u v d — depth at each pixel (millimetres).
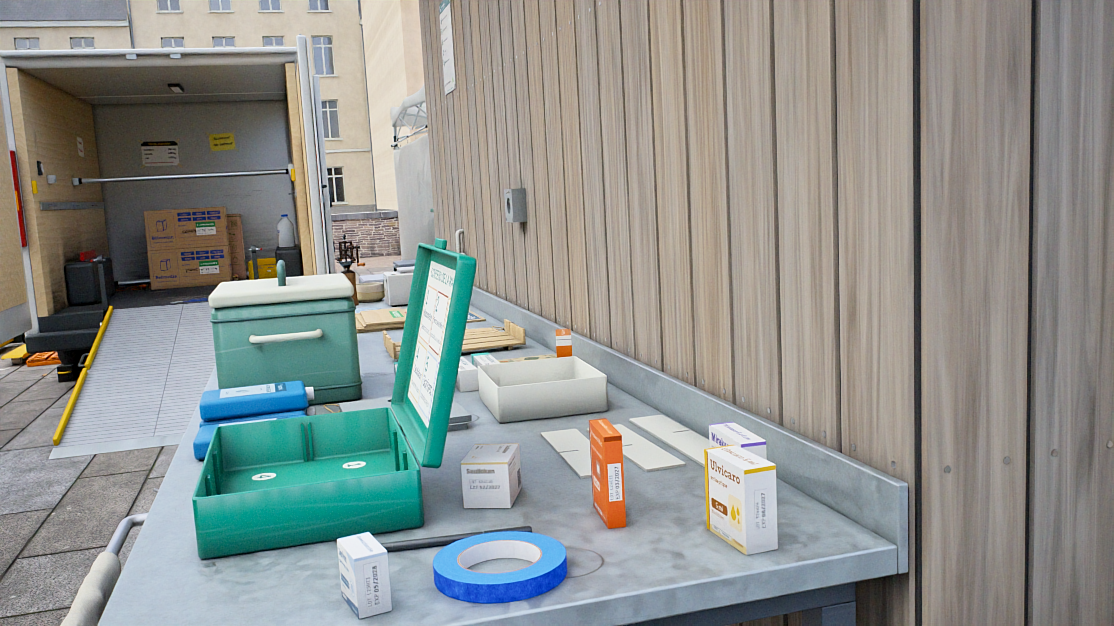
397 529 1006
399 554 943
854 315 962
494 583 817
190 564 947
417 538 984
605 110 1645
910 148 857
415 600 834
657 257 1472
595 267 1779
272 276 7695
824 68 975
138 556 977
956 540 908
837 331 1001
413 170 9432
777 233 1107
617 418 1442
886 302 908
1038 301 903
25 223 5887
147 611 842
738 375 1232
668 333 1454
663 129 1402
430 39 3422
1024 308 899
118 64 5939
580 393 1473
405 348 1307
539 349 2099
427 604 825
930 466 890
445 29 3084
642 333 1565
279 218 8491
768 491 893
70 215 6833
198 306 6258
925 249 862
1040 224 893
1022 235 889
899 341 894
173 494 1182
